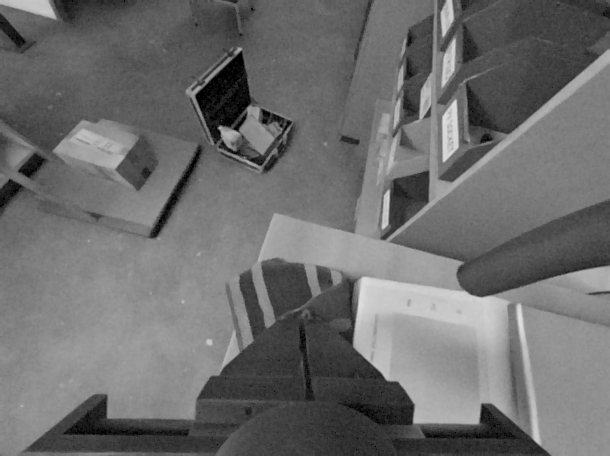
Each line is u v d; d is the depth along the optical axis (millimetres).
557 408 157
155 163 1224
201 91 1134
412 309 217
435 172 360
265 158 1387
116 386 925
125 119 1425
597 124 191
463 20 419
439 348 198
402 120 658
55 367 924
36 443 58
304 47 1929
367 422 59
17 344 937
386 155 688
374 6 923
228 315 1075
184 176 1286
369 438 53
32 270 1045
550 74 319
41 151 1196
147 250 1142
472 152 298
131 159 1071
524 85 337
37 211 1147
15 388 885
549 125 200
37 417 861
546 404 157
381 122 1018
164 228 1195
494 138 402
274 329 135
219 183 1336
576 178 242
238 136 1281
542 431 150
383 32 991
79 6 1773
